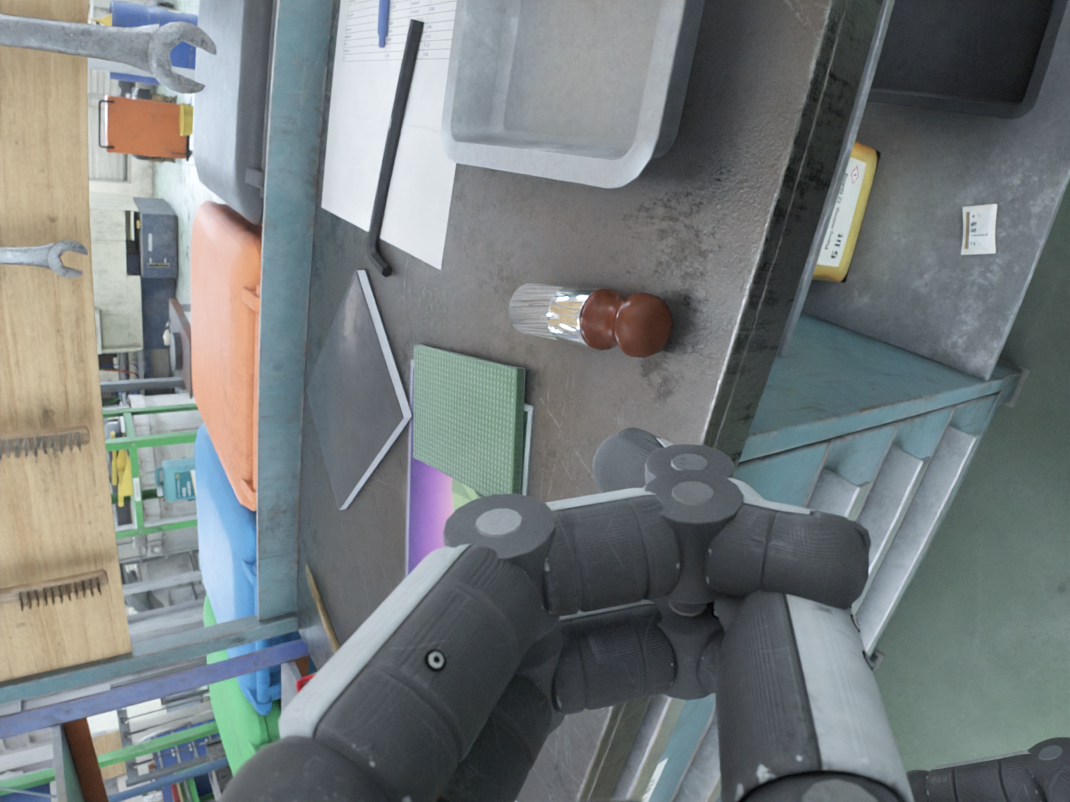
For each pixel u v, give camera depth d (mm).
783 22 249
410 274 541
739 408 313
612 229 342
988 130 690
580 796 410
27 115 526
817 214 284
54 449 614
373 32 567
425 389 515
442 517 528
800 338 729
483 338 456
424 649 94
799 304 598
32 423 634
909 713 1017
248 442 992
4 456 628
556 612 122
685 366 310
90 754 839
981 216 705
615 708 377
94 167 8922
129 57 521
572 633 135
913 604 1007
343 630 776
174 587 8167
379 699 85
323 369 714
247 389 957
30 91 520
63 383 638
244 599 1123
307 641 923
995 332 709
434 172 493
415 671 90
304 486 852
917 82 747
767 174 264
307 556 874
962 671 943
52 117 539
